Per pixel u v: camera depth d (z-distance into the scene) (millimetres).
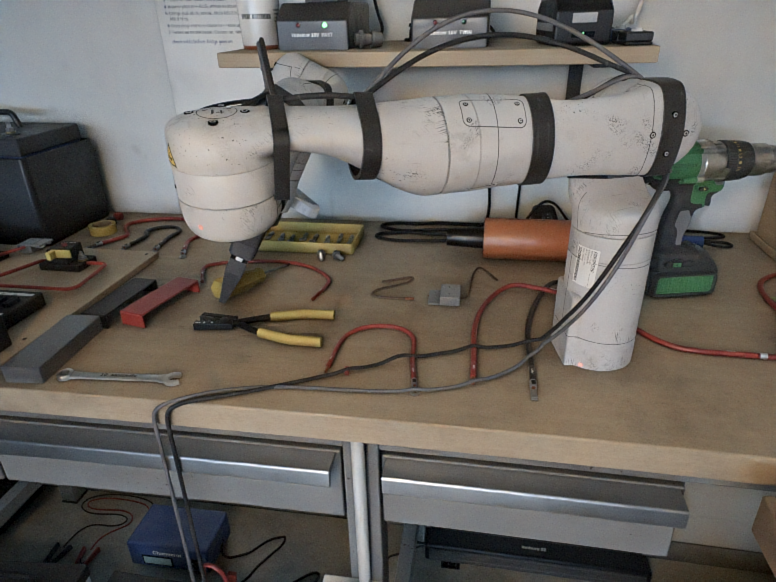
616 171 572
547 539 701
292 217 1244
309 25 830
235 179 472
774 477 570
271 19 857
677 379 678
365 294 898
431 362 721
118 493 1740
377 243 1095
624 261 631
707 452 570
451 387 665
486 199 1155
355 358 733
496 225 977
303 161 798
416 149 503
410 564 1275
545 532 696
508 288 892
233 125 466
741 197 1074
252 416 650
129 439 727
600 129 541
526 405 639
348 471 704
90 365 734
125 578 1257
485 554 1480
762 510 519
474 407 638
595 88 591
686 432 595
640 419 614
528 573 1463
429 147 505
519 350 742
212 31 1096
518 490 635
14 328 801
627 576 1419
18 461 799
